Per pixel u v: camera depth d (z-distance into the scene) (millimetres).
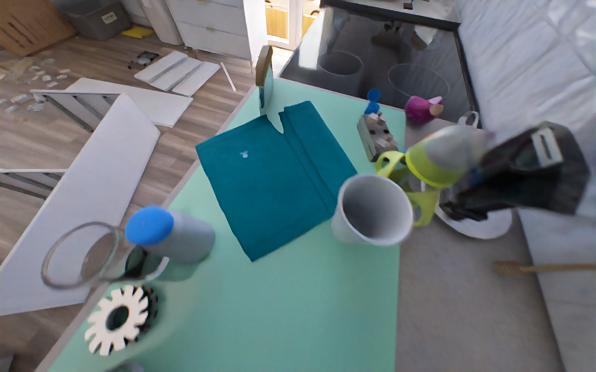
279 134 374
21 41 1872
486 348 225
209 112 1660
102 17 2080
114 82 1803
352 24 697
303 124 382
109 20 2146
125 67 1932
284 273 253
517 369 217
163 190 1262
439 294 251
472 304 247
